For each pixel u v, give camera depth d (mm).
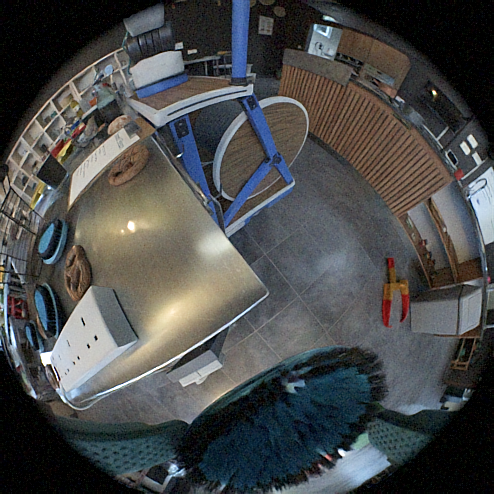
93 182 153
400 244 1048
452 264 493
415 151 466
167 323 112
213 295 121
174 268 125
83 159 178
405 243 1030
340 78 484
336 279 934
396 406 510
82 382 60
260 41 1021
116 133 190
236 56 122
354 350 51
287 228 1014
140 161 147
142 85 162
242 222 874
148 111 165
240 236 984
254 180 619
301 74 680
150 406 592
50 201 146
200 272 125
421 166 494
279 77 2160
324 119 966
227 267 127
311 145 1299
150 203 142
